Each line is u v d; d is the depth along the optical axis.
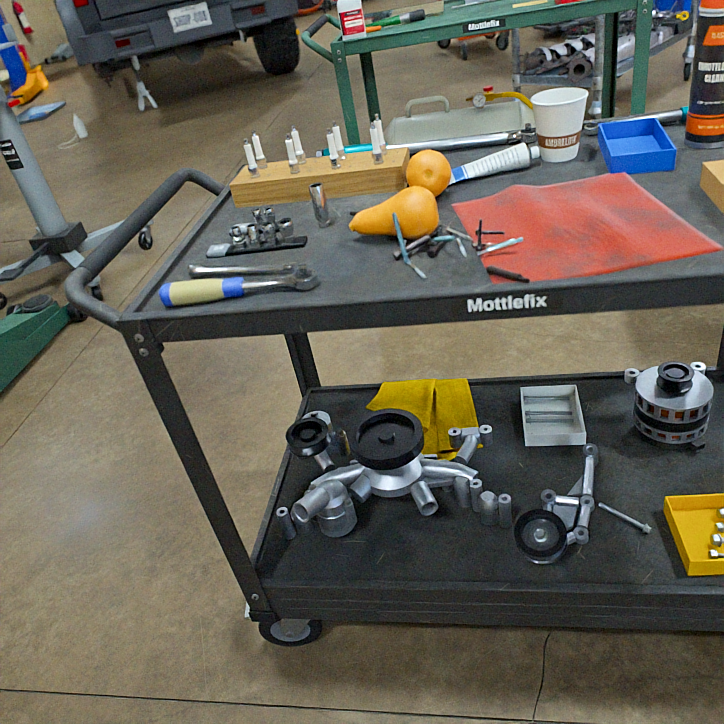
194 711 1.207
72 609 1.447
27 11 10.181
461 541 1.115
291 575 1.118
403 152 1.036
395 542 1.137
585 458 1.149
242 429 1.865
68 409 2.105
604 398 1.346
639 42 1.786
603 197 0.863
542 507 1.144
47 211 2.752
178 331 0.795
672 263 0.702
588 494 1.101
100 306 0.842
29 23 10.014
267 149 4.158
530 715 1.100
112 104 6.373
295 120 4.637
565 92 0.995
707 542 1.028
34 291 2.938
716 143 0.931
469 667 1.185
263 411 1.918
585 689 1.119
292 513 1.162
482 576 1.052
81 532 1.638
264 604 1.127
